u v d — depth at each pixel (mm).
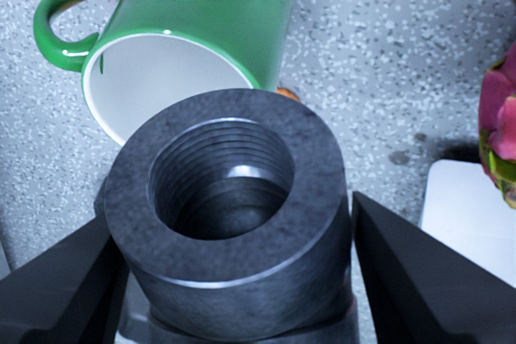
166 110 154
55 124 480
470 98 338
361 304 485
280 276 120
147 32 264
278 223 124
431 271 114
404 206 406
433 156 372
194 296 125
